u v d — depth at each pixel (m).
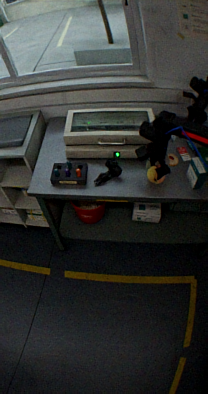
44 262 1.575
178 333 0.846
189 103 0.843
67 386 0.923
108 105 1.122
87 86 1.052
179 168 0.780
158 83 0.875
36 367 1.084
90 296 1.289
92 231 1.400
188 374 0.597
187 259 1.121
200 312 0.846
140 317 1.051
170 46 0.678
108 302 1.212
